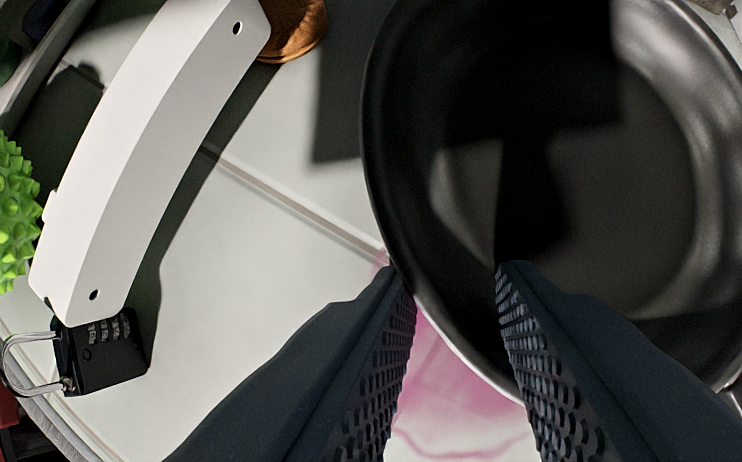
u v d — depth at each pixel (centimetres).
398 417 12.2
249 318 12.7
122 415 11.8
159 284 12.8
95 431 11.5
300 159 13.7
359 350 5.2
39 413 14.5
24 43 14.7
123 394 11.9
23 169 10.6
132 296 12.6
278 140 13.8
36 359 11.9
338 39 14.7
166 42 8.2
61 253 7.9
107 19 15.1
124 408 11.8
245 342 12.5
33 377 11.7
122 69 8.1
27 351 11.9
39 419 14.3
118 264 9.6
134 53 8.2
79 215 7.9
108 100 8.1
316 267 13.0
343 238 13.2
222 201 13.4
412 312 10.9
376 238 13.2
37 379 11.7
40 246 7.9
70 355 8.3
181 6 8.3
